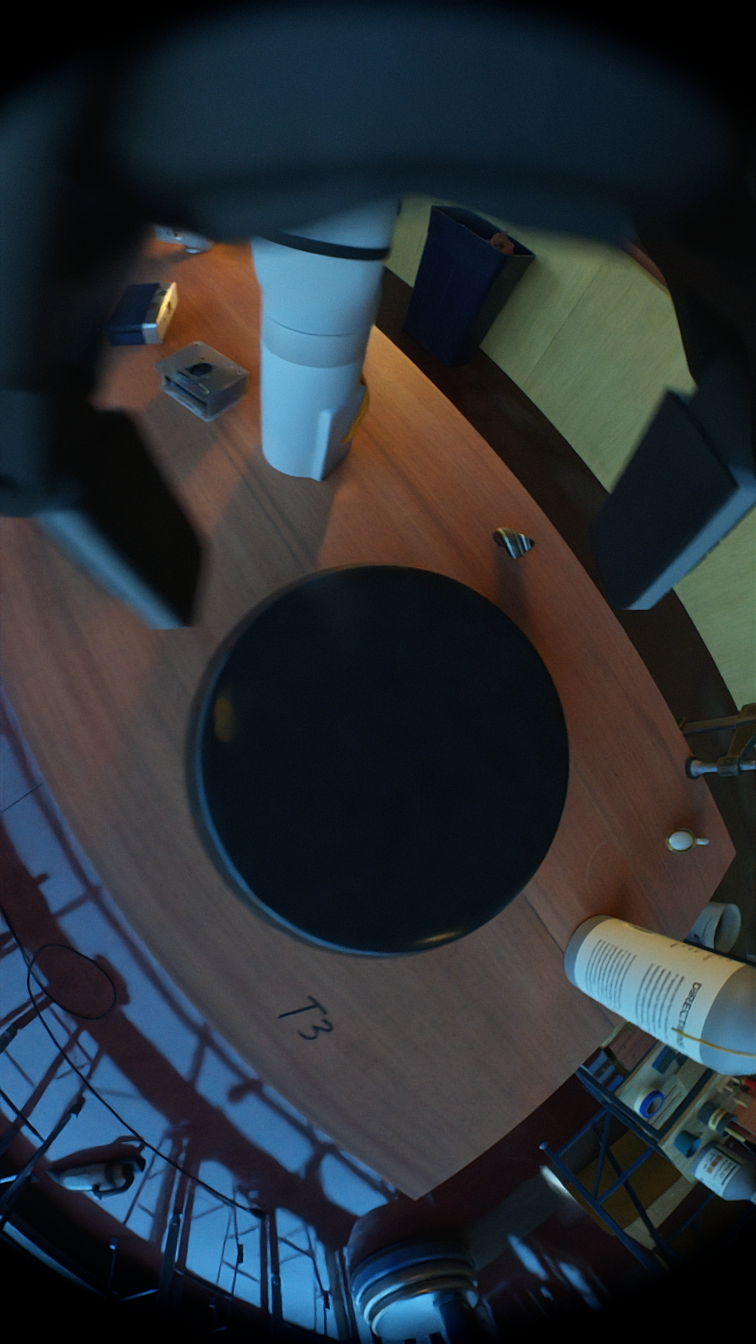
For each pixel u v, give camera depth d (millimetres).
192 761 246
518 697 300
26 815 1086
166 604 65
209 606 353
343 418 345
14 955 941
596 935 325
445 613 303
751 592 1596
